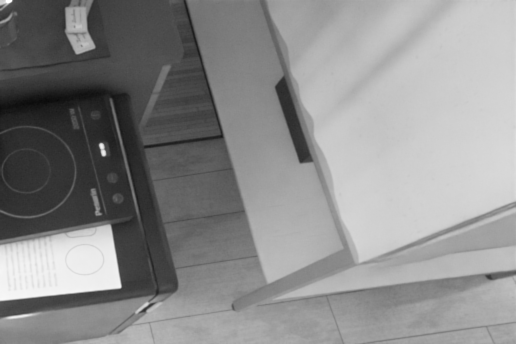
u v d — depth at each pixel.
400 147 0.967
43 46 1.173
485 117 0.799
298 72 1.241
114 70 1.194
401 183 0.970
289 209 1.722
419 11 0.901
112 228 1.114
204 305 1.859
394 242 1.016
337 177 1.160
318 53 1.164
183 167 2.025
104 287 1.073
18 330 1.278
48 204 1.071
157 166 2.028
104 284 1.075
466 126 0.831
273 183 1.752
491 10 0.777
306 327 1.830
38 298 1.071
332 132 1.150
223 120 1.828
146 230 1.114
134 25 1.195
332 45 1.118
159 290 1.082
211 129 2.069
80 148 1.108
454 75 0.850
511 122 0.761
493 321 1.827
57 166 1.096
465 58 0.828
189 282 1.886
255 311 1.850
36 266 1.090
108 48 1.168
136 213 1.123
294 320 1.838
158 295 1.096
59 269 1.087
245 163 1.776
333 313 1.843
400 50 0.942
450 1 0.839
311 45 1.176
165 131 2.070
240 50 1.914
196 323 1.840
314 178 1.754
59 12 1.200
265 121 1.823
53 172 1.092
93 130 1.121
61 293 1.071
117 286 1.074
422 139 0.916
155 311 1.856
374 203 1.046
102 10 1.209
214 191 1.992
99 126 1.124
